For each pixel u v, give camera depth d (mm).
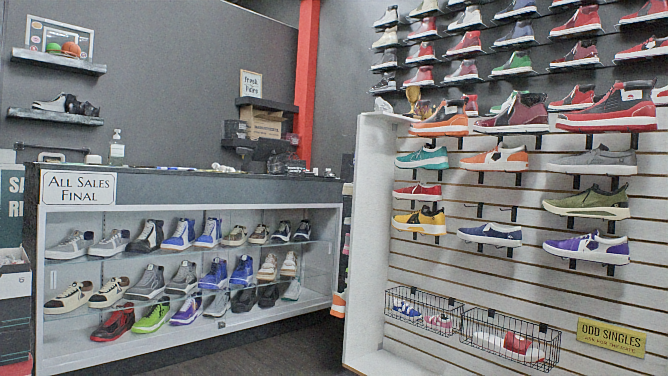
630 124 1266
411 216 1906
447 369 1849
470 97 2939
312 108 4410
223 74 4014
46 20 2926
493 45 2960
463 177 1823
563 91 2604
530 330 1586
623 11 2359
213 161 3997
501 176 1695
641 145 1336
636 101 1262
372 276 2040
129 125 3419
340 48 4142
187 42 3731
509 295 1666
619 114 1290
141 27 3432
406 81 3380
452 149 1867
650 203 1313
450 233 1877
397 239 2099
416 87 2091
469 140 1806
